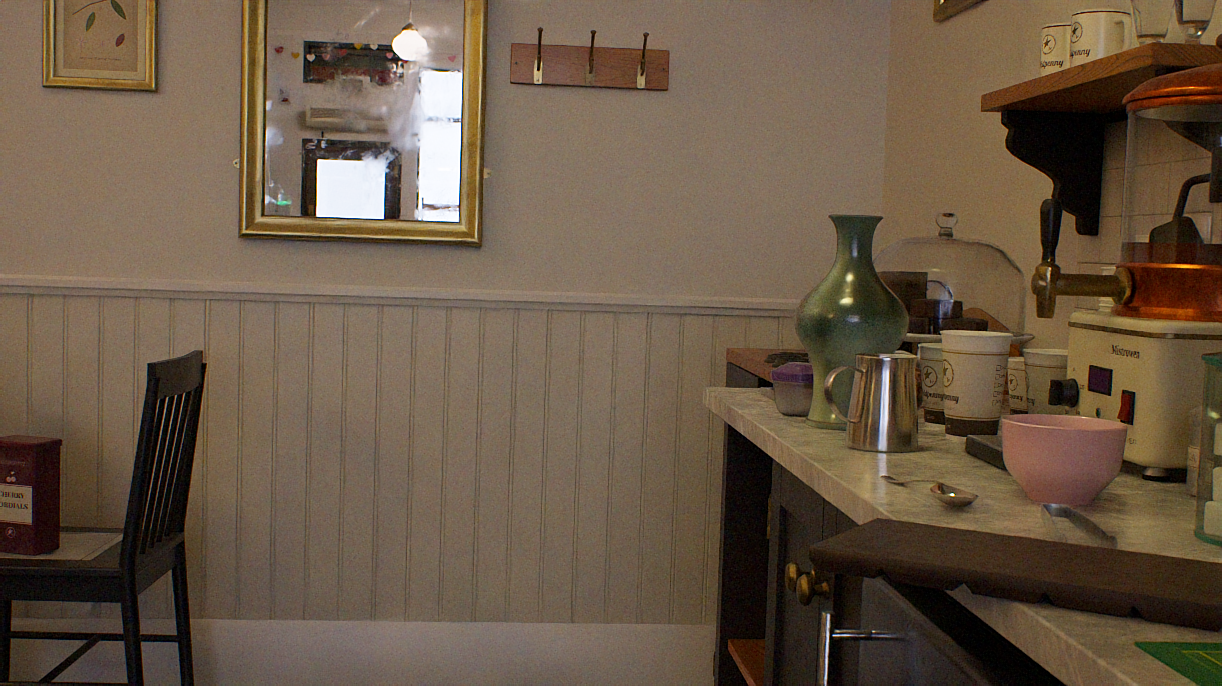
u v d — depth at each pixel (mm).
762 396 2265
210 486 3614
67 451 3580
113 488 3594
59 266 3544
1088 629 890
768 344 3708
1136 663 818
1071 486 1331
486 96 3601
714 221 3673
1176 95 1533
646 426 3697
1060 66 2220
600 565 3713
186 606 3337
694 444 3711
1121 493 1425
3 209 3523
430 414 3647
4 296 3538
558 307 3646
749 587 2397
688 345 3691
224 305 3584
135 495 2939
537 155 3623
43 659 3596
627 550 3716
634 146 3642
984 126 2942
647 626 3730
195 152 3551
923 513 1274
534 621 3709
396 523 3660
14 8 3491
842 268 1871
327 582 3656
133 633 2960
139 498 2942
